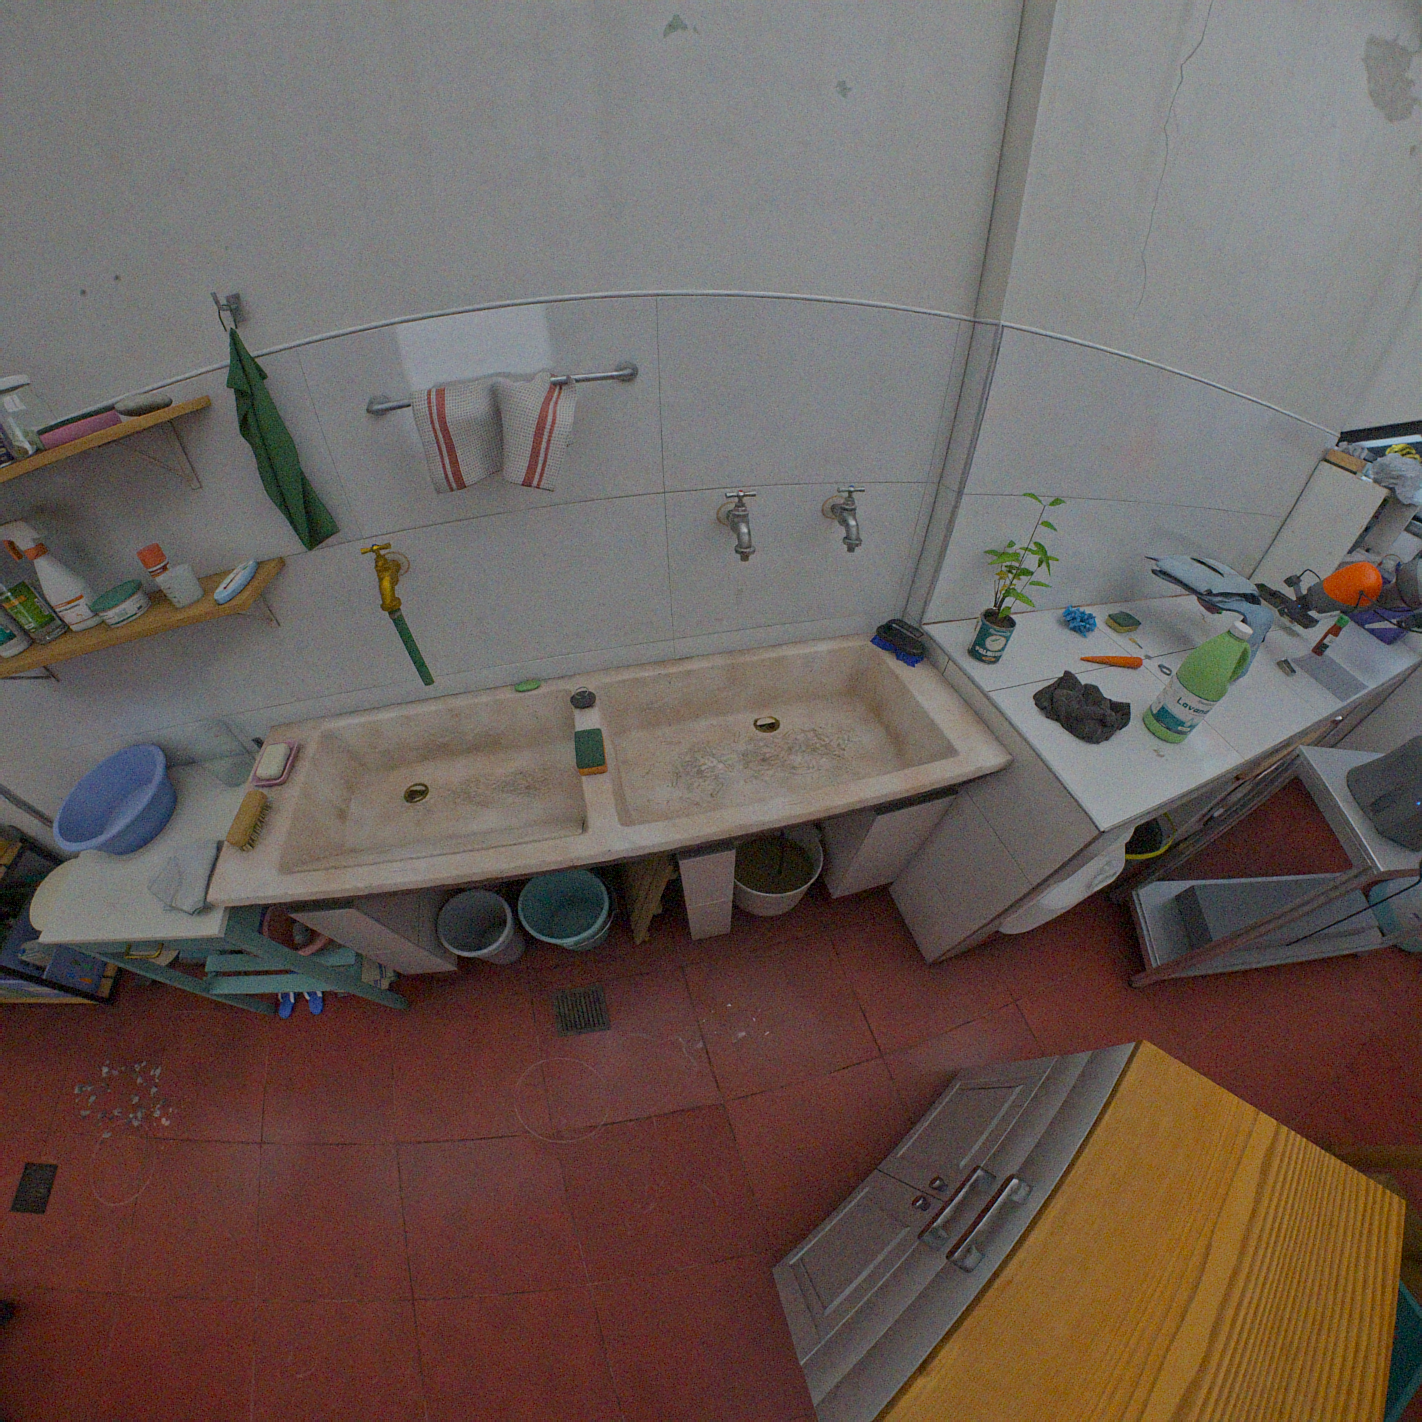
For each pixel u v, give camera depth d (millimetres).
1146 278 605
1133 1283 303
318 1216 700
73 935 561
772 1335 604
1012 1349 270
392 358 553
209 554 648
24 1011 853
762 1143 995
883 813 1088
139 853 729
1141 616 1259
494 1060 1128
